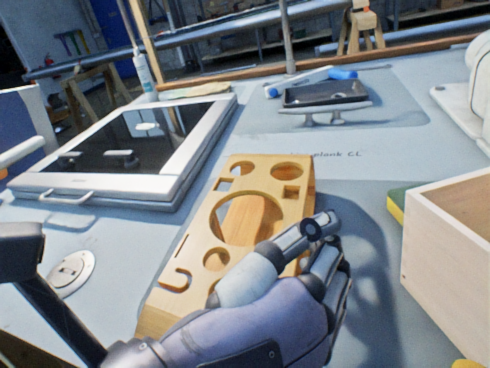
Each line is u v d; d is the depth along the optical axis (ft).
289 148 1.883
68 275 1.340
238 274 0.444
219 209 1.512
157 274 1.233
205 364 0.358
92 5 20.113
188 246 0.985
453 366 0.606
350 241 1.128
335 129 1.945
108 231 1.595
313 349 0.401
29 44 16.735
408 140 1.620
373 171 1.463
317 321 0.411
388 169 1.447
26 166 3.546
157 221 1.560
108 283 1.261
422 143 1.562
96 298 1.205
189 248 0.975
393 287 0.931
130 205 1.712
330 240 0.533
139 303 1.128
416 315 0.843
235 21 6.551
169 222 1.526
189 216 1.525
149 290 1.170
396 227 1.130
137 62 3.536
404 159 1.483
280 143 1.973
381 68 2.764
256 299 0.415
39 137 3.033
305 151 1.799
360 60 3.100
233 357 0.363
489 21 5.955
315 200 1.384
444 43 2.748
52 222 1.833
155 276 1.226
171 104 3.074
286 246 0.486
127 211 1.722
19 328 1.171
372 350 0.796
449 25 6.251
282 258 0.469
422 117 1.794
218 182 1.309
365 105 1.884
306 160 1.261
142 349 0.353
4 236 0.310
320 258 0.494
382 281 0.957
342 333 0.852
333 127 1.977
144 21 5.297
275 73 3.534
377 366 0.762
